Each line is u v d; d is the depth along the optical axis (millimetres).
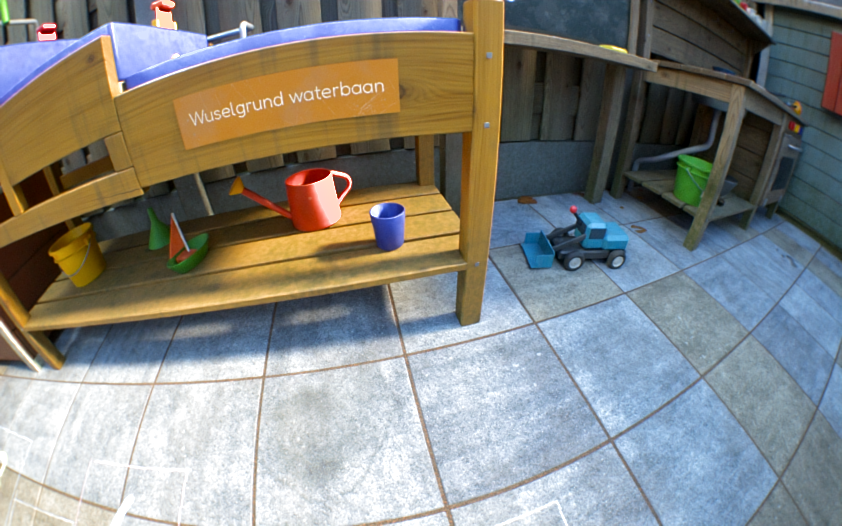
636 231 942
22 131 176
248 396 478
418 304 696
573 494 326
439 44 329
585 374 506
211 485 322
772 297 580
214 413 436
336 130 360
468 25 339
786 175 824
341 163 956
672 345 527
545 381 505
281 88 311
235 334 607
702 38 835
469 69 355
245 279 506
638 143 1211
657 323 587
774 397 338
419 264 536
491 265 812
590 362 528
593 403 452
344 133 364
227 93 293
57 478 198
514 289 726
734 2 578
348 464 389
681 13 762
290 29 294
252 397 477
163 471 316
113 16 443
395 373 539
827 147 657
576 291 706
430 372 540
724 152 628
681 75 708
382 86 343
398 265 535
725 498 233
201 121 299
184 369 509
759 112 569
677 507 258
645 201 1163
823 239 770
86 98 216
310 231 645
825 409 241
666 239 893
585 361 532
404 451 411
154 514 246
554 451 391
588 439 398
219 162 335
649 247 855
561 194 1206
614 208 1098
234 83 290
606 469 348
